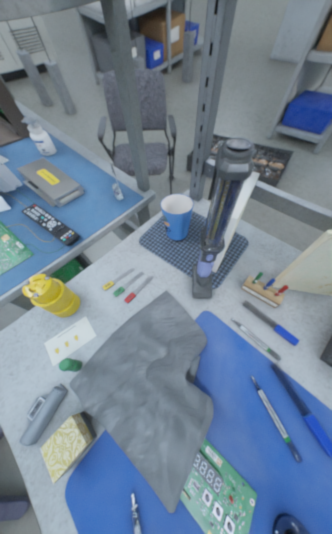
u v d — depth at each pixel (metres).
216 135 2.290
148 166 1.551
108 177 0.770
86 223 0.651
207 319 0.477
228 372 0.420
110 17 0.415
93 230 0.635
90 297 0.517
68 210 0.682
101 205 0.692
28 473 0.364
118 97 1.515
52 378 0.427
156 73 1.446
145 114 1.589
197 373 0.420
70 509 0.341
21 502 0.965
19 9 0.330
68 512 0.342
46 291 0.393
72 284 0.537
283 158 2.059
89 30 3.000
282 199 0.491
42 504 0.347
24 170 0.735
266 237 0.602
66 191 0.678
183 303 0.501
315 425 0.371
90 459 0.364
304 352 0.440
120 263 0.568
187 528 0.328
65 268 1.086
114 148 1.701
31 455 0.374
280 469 0.354
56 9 0.353
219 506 0.332
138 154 0.607
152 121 1.617
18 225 0.650
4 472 1.055
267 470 0.353
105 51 2.961
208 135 0.515
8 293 0.532
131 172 1.555
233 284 0.525
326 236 0.346
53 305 0.423
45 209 0.686
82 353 0.449
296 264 0.422
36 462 0.369
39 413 0.379
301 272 0.441
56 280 0.443
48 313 0.498
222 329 0.464
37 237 0.622
